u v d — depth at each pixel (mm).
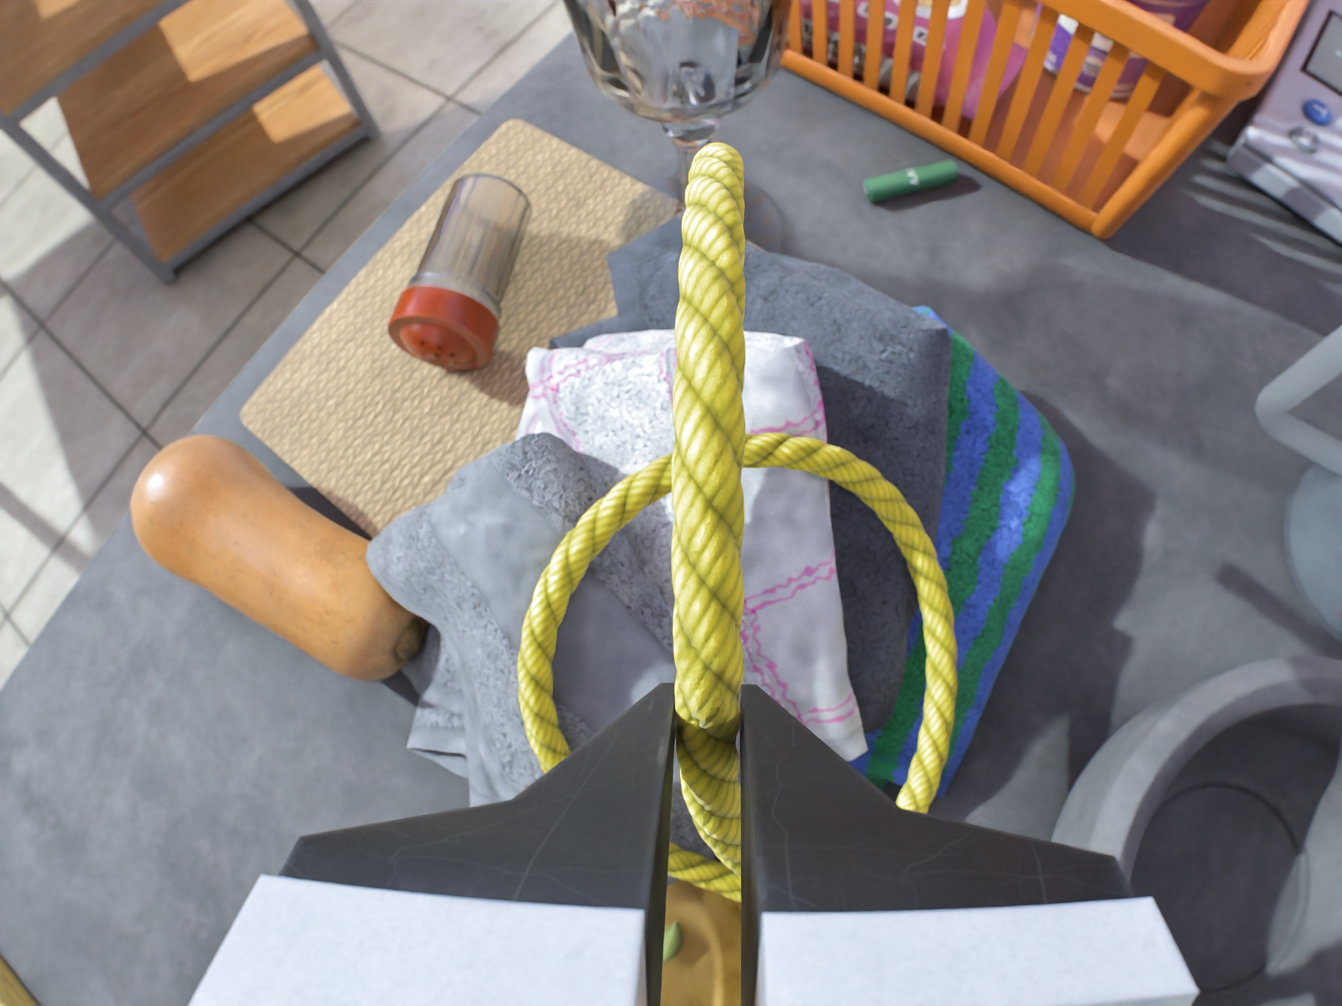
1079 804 233
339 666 290
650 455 254
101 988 293
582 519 223
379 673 295
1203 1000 240
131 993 292
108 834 312
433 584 262
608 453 264
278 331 372
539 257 365
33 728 327
